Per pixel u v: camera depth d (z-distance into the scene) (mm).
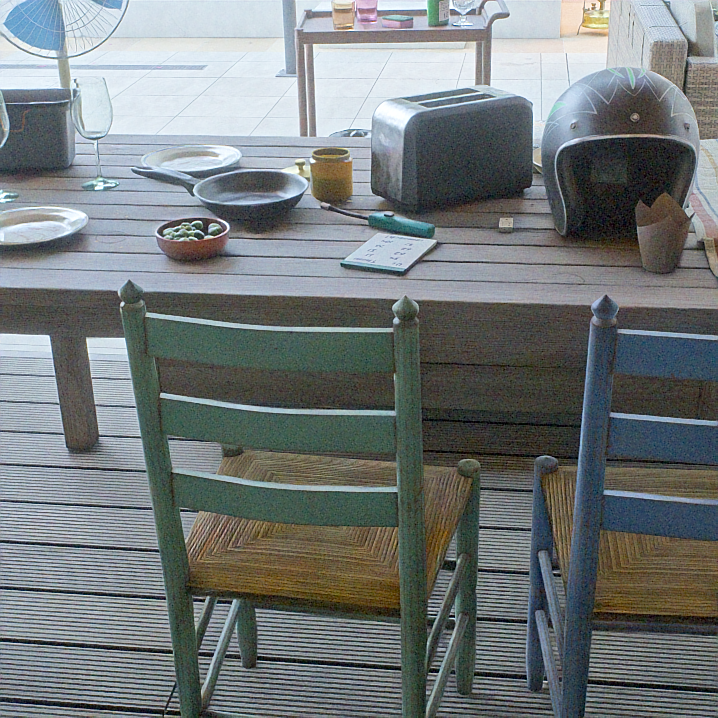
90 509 2612
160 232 1919
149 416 1470
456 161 2042
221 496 1516
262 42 7623
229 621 1959
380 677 2095
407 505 1459
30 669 2132
